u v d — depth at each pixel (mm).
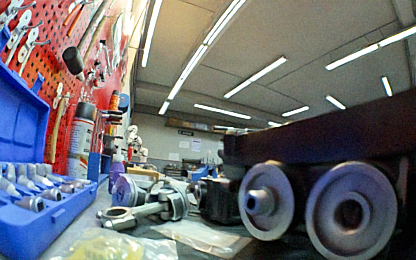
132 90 3786
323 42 2427
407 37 1072
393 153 54
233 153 193
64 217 129
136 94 5509
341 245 66
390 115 57
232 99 5570
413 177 62
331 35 2194
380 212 52
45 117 277
